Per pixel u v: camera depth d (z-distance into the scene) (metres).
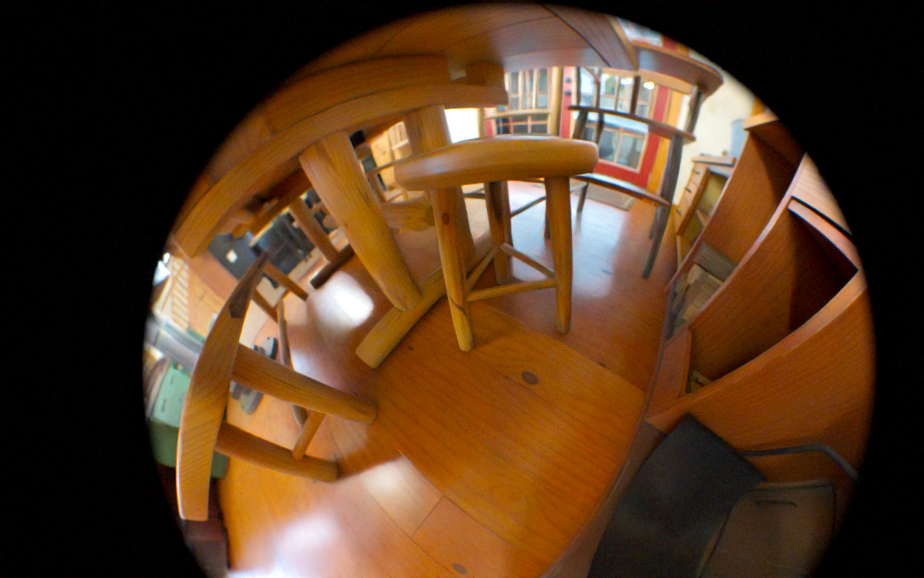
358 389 0.502
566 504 0.354
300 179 0.323
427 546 0.320
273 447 0.212
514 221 0.848
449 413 0.458
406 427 0.447
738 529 0.153
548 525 0.337
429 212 0.324
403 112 0.136
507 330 0.547
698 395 0.201
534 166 0.124
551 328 0.541
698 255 0.359
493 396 0.469
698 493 0.218
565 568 0.239
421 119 0.170
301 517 0.312
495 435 0.430
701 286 0.297
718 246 0.308
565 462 0.394
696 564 0.157
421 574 0.284
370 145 1.105
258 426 0.455
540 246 0.724
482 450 0.417
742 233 0.216
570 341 0.519
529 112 0.348
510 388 0.475
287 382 0.217
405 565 0.292
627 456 0.329
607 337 0.518
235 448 0.112
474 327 0.559
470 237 0.532
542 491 0.371
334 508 0.345
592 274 0.634
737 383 0.132
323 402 0.300
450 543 0.326
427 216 0.327
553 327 0.542
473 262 0.621
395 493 0.376
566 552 0.290
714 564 0.141
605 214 0.893
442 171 0.123
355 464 0.406
